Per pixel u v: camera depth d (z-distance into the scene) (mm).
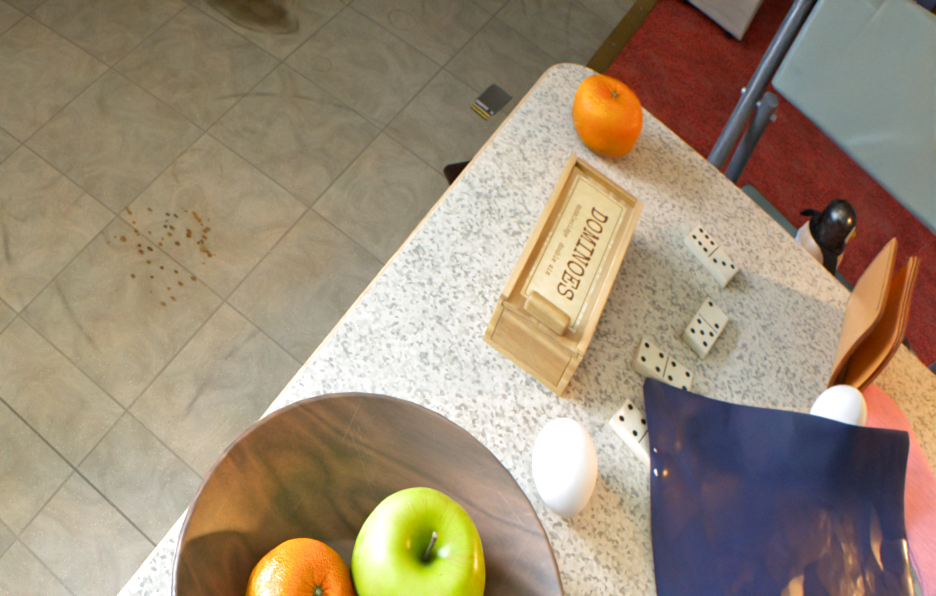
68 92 1705
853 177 1743
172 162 1640
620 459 587
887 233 1686
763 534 570
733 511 575
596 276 588
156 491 1409
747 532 569
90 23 1781
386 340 614
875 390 615
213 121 1679
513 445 589
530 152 684
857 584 558
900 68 794
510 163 678
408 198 1623
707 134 1746
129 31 1772
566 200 612
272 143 1661
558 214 606
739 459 588
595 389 606
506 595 507
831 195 1714
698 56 1848
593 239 600
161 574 554
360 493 541
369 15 1810
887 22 786
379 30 1793
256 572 497
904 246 1676
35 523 1388
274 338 1507
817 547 567
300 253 1570
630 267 646
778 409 583
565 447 541
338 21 1798
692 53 1850
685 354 620
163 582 553
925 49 773
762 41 1899
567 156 685
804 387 616
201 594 494
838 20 816
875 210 1709
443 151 1670
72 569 1364
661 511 569
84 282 1541
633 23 1865
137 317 1517
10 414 1452
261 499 524
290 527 538
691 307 636
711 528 569
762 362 622
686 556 561
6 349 1494
